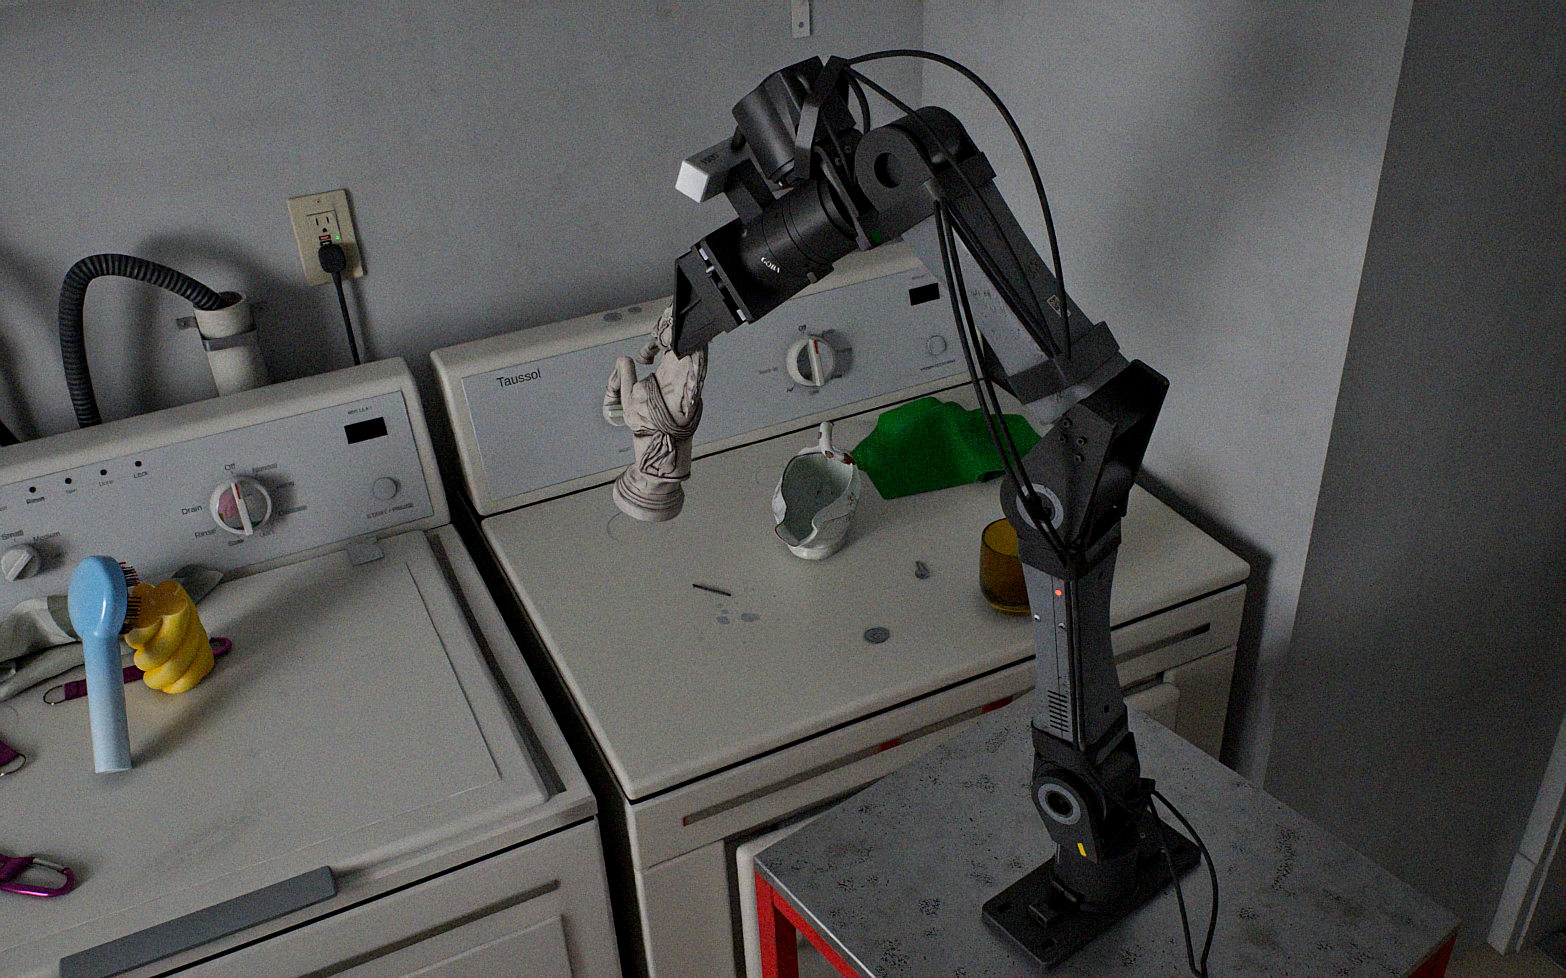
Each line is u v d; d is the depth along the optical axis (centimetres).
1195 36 144.9
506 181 177.2
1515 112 131.9
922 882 116.2
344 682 140.1
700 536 161.9
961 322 87.0
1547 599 177.2
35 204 154.9
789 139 97.6
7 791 128.8
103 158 155.8
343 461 160.8
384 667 141.8
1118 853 109.5
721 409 177.7
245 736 133.9
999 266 91.3
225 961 117.0
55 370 164.2
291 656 144.2
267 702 138.1
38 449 151.1
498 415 166.5
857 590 151.4
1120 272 166.8
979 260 89.4
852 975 111.8
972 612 147.1
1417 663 170.8
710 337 107.0
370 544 161.2
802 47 186.4
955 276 92.5
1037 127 174.4
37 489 148.8
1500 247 140.3
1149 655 152.3
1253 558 158.7
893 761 142.1
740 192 102.9
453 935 126.9
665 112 182.2
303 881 117.8
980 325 93.0
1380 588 159.6
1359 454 146.2
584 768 145.8
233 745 132.9
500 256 181.5
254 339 164.0
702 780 131.8
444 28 165.2
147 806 126.3
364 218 171.6
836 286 181.5
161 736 134.5
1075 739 103.3
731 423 178.6
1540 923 215.0
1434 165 130.4
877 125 197.0
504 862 125.5
